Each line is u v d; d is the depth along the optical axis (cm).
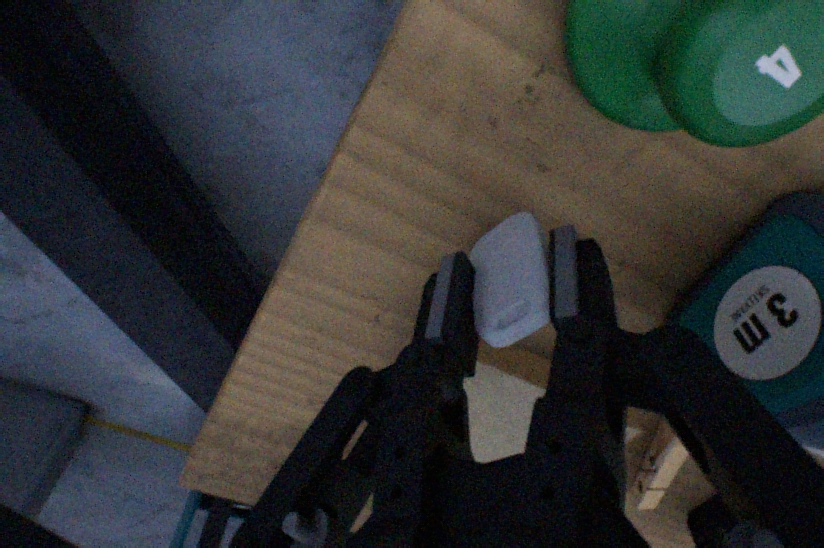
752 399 9.0
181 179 91.0
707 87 9.8
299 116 103.7
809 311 14.4
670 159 16.3
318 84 99.4
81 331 147.9
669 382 9.9
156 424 177.7
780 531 7.5
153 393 166.2
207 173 112.9
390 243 18.9
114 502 217.1
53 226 84.3
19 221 83.8
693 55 9.6
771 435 8.4
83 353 154.3
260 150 108.9
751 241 17.1
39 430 157.6
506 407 21.9
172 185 90.7
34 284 136.5
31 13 72.5
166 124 105.8
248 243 125.2
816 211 15.4
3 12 70.9
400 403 12.8
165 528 232.1
